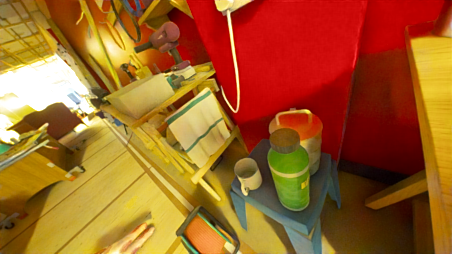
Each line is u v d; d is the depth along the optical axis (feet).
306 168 0.877
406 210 1.928
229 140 3.294
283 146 0.797
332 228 2.092
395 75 1.395
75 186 6.145
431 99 0.501
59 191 6.352
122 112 2.269
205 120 2.149
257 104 2.073
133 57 3.615
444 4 0.733
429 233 1.475
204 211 2.056
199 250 1.849
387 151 1.925
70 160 9.197
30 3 8.440
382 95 1.565
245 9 1.328
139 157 5.999
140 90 1.674
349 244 1.898
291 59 1.379
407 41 0.901
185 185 3.848
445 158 0.358
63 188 6.434
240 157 3.892
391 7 1.142
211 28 1.689
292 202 1.126
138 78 4.375
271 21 1.266
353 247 1.862
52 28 9.057
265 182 1.543
